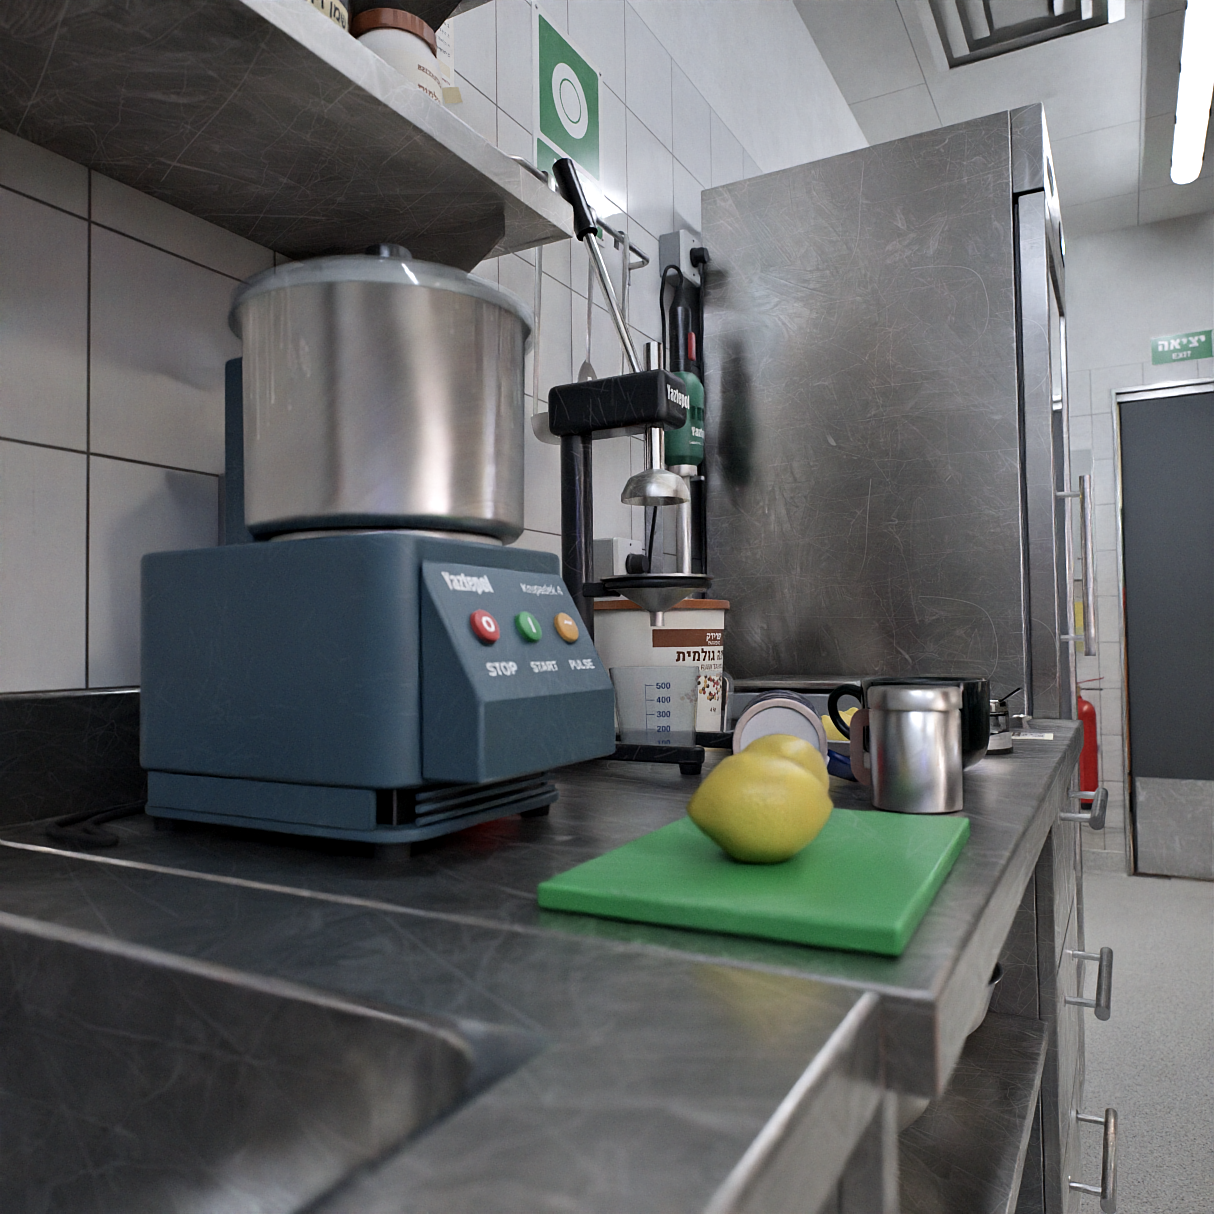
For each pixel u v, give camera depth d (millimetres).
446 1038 330
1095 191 3755
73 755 750
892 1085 364
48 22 618
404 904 490
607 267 1621
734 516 1825
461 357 638
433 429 625
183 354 883
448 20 1247
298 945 425
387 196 865
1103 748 4084
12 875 563
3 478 738
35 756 724
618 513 1632
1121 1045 2372
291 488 621
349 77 682
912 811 720
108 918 471
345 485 611
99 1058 428
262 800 627
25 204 758
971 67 2919
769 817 493
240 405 764
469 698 567
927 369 1655
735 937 428
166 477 863
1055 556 1554
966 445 1621
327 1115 360
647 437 1057
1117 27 2735
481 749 563
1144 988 2751
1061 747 1134
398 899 499
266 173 820
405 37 845
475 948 418
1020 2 2574
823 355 1747
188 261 890
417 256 950
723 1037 321
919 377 1662
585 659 695
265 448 635
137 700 799
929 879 478
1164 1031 2452
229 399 770
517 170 870
